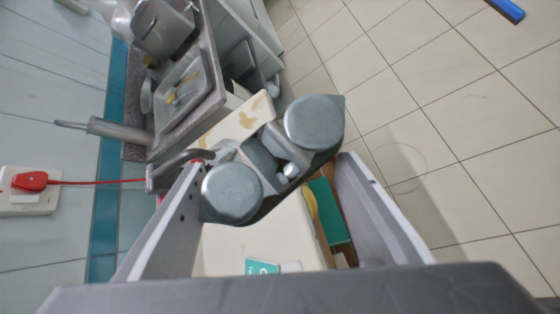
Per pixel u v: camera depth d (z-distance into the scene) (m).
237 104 0.693
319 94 0.088
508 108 0.819
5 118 0.539
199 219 0.084
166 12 0.627
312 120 0.086
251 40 1.249
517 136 0.789
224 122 0.602
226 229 0.508
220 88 0.593
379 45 1.182
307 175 0.099
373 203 0.067
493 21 0.903
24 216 0.489
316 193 1.009
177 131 0.676
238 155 0.087
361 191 0.074
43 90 0.633
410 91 1.038
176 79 0.747
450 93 0.942
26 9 0.700
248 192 0.083
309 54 1.468
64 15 0.799
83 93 0.723
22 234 0.474
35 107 0.599
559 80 0.756
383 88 1.119
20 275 0.447
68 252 0.519
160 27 0.660
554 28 0.791
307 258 0.374
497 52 0.874
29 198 0.478
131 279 0.052
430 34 1.039
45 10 0.749
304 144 0.085
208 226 0.549
